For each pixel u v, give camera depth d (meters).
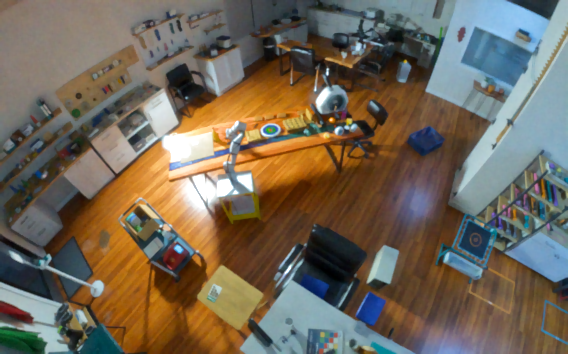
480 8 3.009
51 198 2.912
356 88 4.895
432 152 3.698
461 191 2.778
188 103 4.733
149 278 2.518
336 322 1.633
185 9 3.540
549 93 1.387
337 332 1.582
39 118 2.334
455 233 2.781
